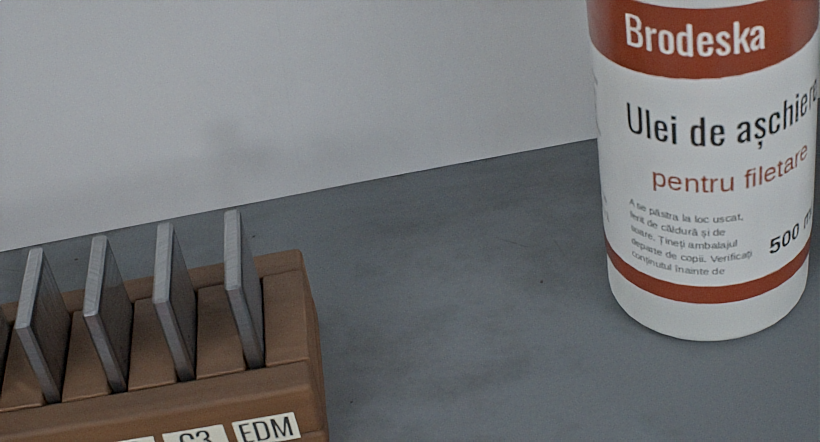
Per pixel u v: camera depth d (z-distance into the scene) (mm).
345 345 434
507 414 396
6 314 424
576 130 510
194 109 486
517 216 478
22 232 510
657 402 389
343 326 442
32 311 375
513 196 488
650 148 367
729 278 386
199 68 476
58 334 398
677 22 337
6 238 511
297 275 417
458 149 510
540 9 477
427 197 496
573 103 503
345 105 492
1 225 507
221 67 477
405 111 497
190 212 514
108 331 377
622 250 404
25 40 460
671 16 337
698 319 399
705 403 385
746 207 371
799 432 368
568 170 496
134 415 374
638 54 351
